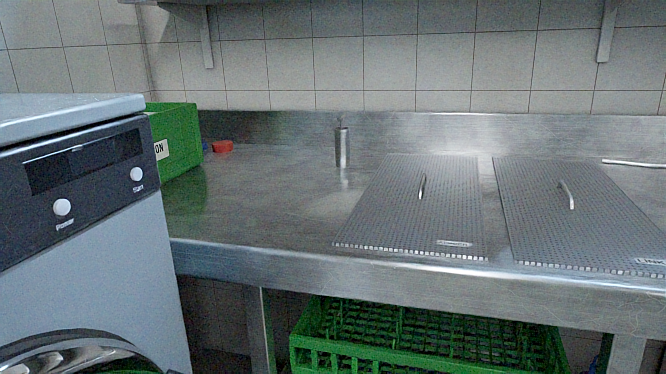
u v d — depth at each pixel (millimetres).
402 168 1103
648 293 530
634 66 1067
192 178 1084
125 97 499
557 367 799
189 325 1676
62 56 1116
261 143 1399
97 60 1223
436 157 1166
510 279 572
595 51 1079
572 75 1109
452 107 1215
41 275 409
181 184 1042
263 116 1366
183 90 1427
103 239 479
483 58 1152
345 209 860
